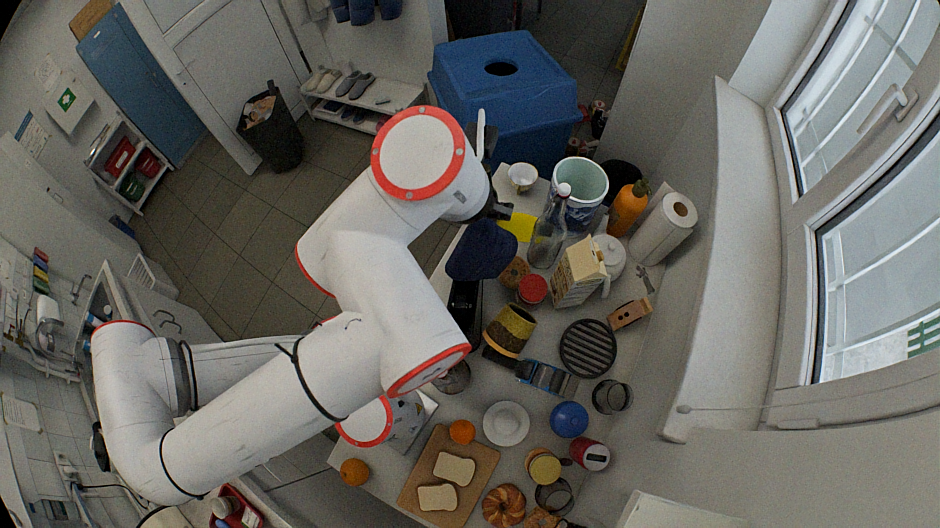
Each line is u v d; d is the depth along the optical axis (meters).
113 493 0.375
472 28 2.078
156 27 0.740
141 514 0.420
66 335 0.647
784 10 0.379
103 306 0.794
